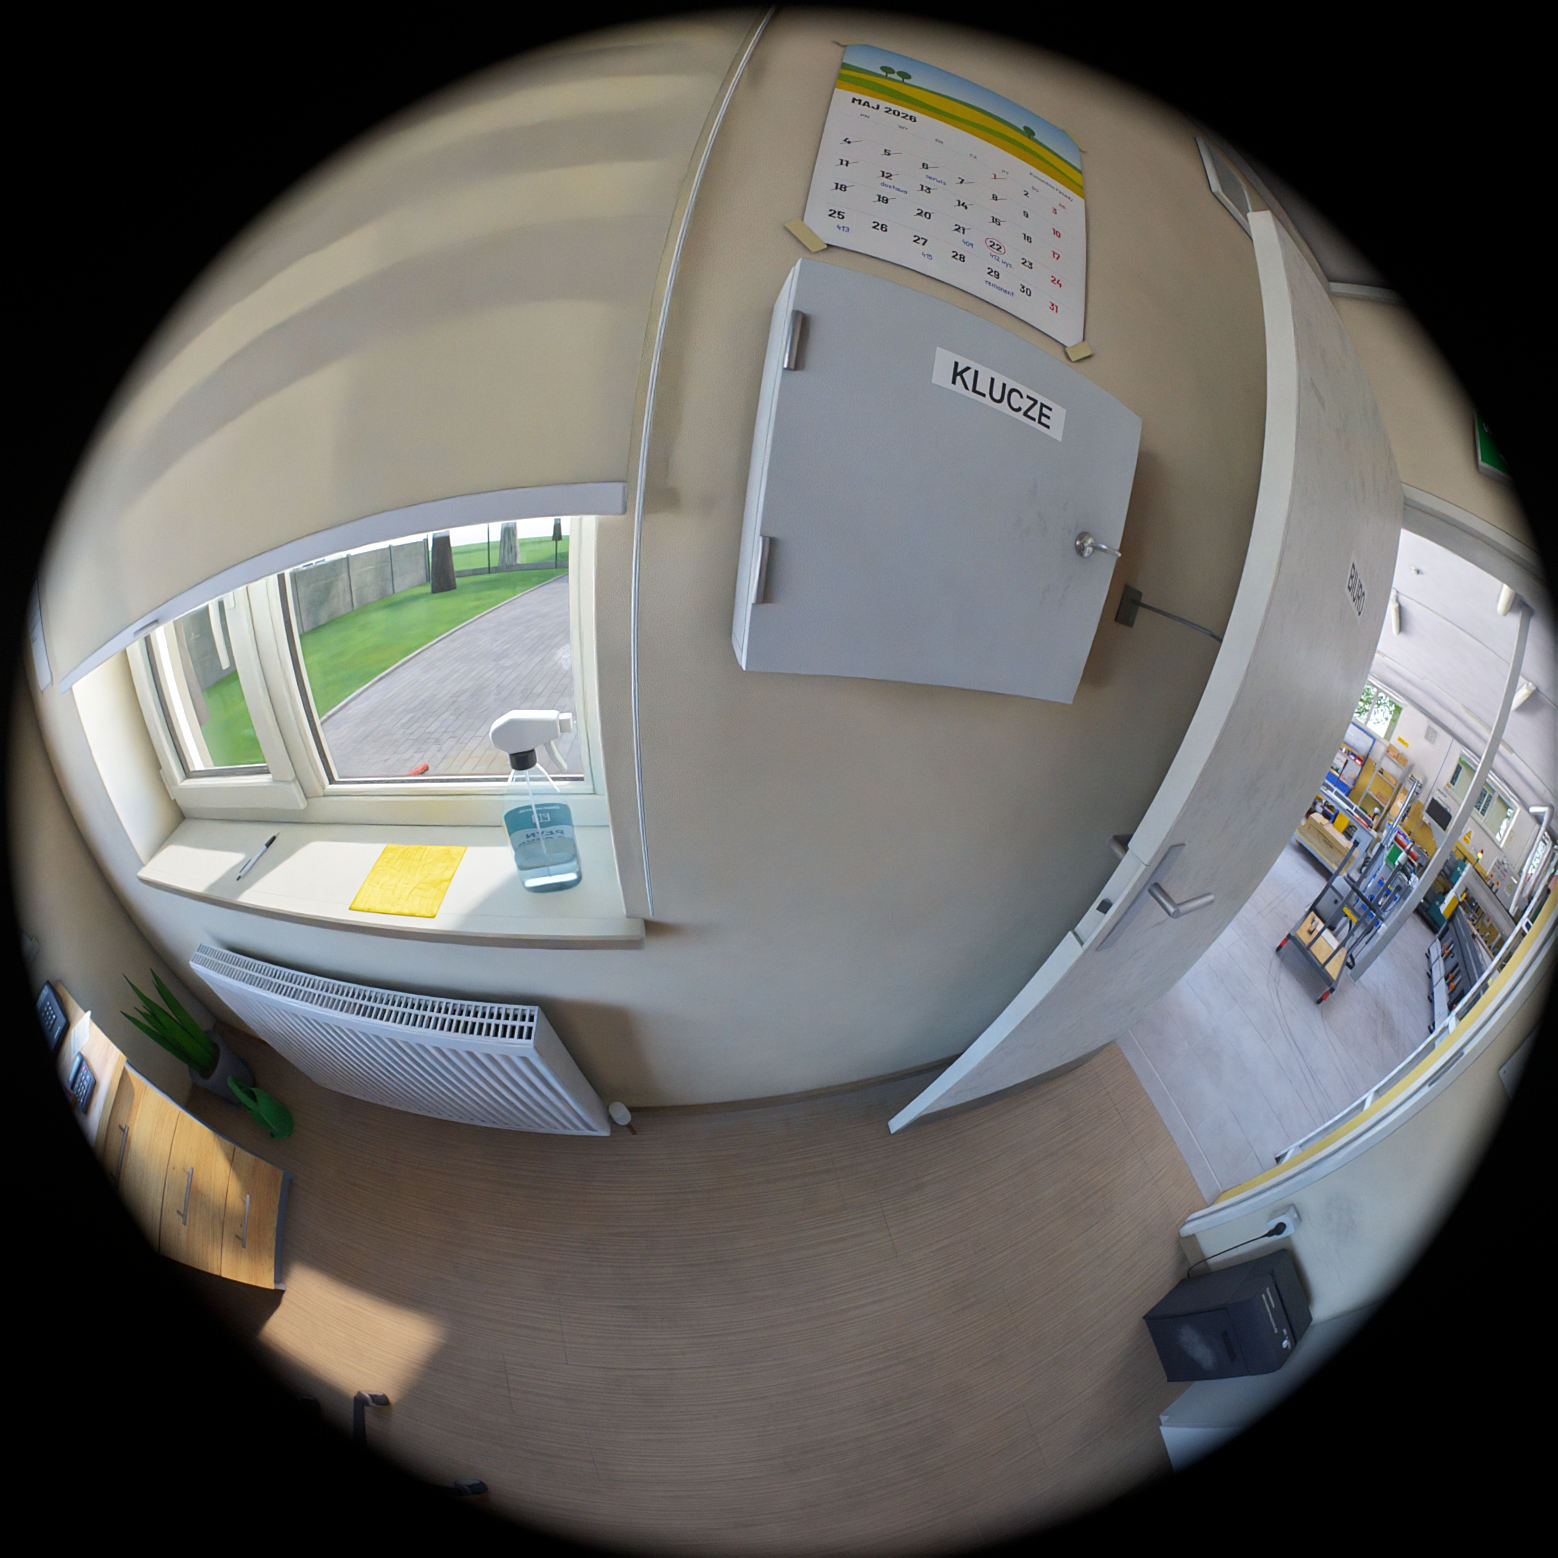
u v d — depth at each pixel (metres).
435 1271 0.387
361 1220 0.388
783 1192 0.846
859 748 0.455
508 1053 0.504
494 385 0.181
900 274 0.190
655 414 0.244
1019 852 0.627
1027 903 0.725
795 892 0.559
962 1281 0.605
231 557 0.141
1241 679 0.285
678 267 0.167
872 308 0.162
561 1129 0.759
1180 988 1.452
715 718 0.402
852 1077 1.073
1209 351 0.199
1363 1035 0.841
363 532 0.200
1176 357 0.218
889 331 0.173
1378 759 3.022
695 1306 0.538
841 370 0.188
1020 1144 0.957
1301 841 2.699
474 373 0.169
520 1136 0.822
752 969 0.641
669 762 0.417
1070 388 0.199
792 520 0.242
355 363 0.113
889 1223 0.775
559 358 0.185
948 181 0.109
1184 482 0.324
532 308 0.151
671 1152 0.901
